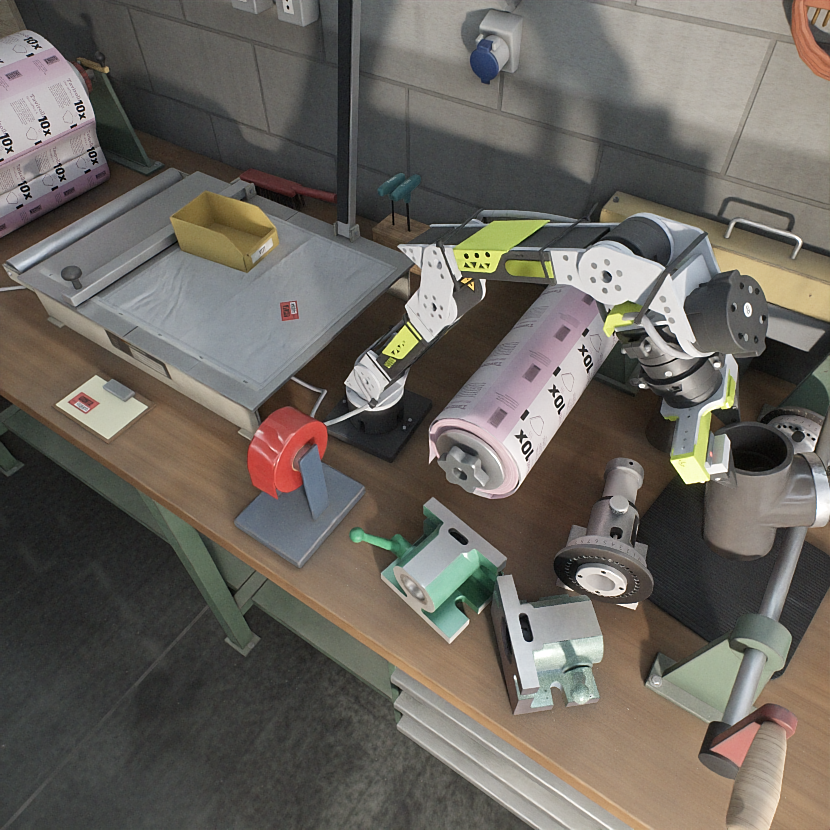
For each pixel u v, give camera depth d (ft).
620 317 1.885
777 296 3.264
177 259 4.051
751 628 2.138
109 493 6.047
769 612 2.211
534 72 3.494
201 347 3.535
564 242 1.942
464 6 3.475
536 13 3.289
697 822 2.372
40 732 5.254
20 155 4.441
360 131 4.449
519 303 4.270
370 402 3.235
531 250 1.955
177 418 3.639
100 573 6.162
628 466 3.012
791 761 2.501
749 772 1.543
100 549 6.327
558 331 2.868
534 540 3.129
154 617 5.878
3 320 4.182
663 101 3.221
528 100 3.617
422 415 3.579
